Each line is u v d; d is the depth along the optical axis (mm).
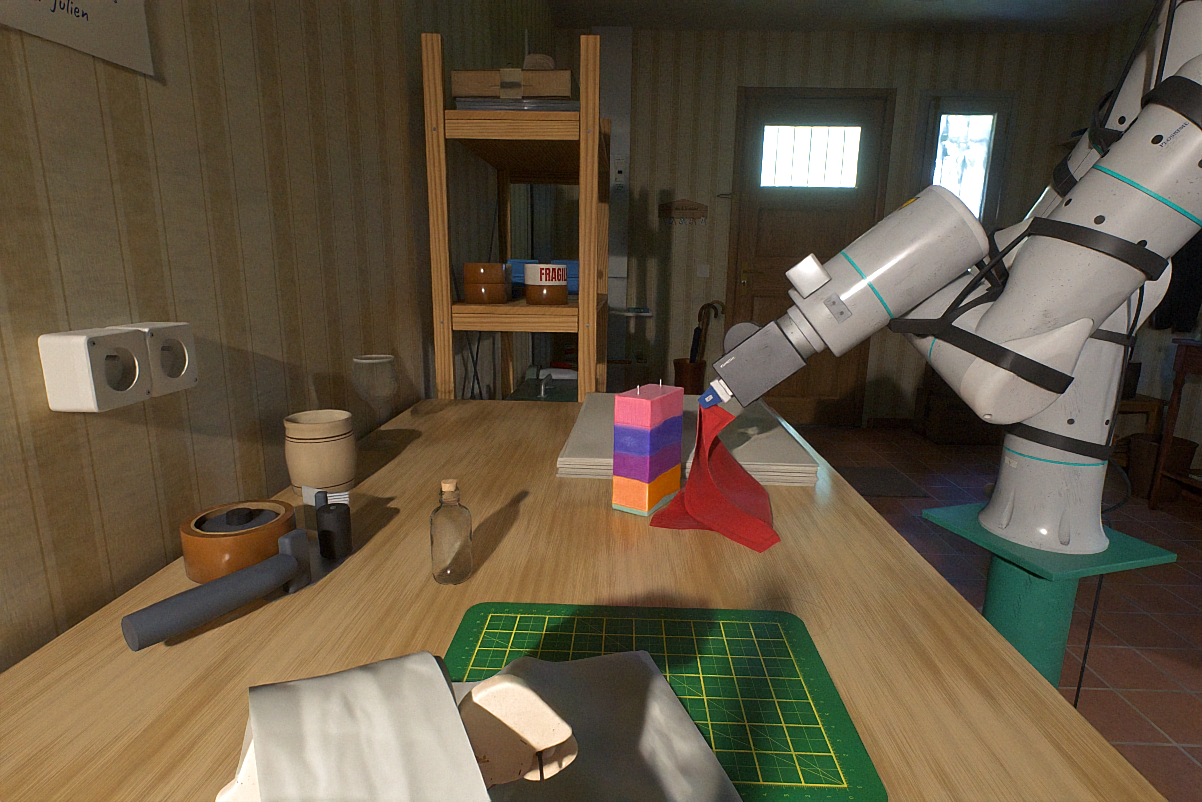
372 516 779
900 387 4338
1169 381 3275
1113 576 2307
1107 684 1700
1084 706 1612
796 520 790
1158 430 3264
